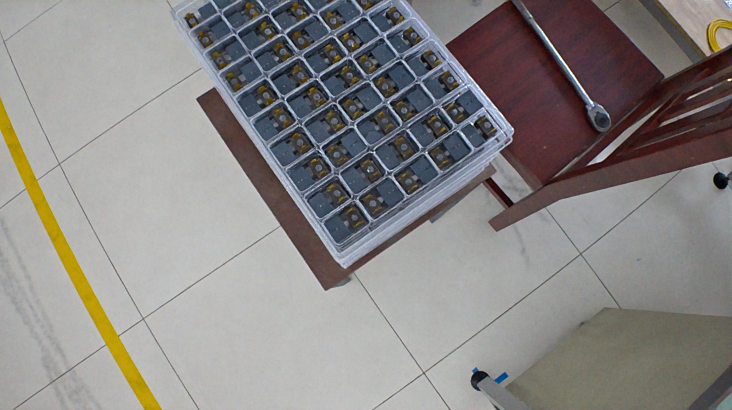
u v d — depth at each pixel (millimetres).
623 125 889
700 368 640
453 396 1189
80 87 1358
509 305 1235
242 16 531
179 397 1184
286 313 1229
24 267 1248
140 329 1219
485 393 1065
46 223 1273
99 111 1342
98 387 1186
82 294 1235
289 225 712
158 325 1221
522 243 1269
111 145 1321
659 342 799
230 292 1240
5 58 1382
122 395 1183
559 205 1290
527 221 1281
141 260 1255
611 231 1276
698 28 1168
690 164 493
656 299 1238
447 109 509
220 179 1301
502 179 1304
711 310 1231
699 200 1295
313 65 519
